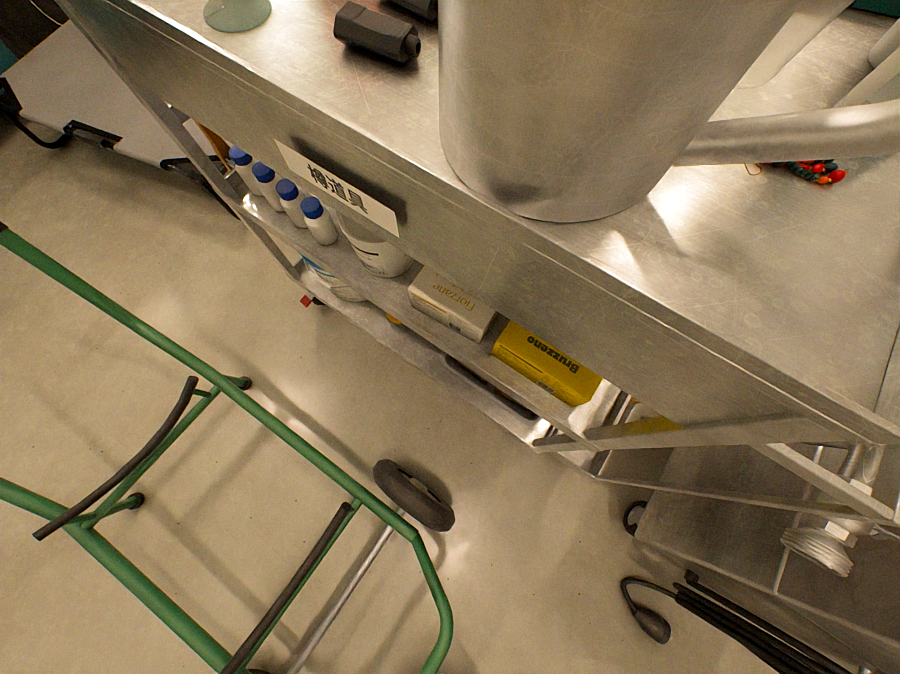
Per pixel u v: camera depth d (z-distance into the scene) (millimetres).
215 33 325
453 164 265
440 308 585
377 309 1039
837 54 319
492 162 227
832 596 433
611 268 224
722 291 237
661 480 880
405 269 675
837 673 506
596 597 921
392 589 924
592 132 184
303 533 967
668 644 889
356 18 299
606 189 224
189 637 730
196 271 1244
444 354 939
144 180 1380
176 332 1165
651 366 291
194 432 1057
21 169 1393
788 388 209
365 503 827
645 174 222
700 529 676
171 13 334
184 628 735
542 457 1038
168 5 338
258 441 1049
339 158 327
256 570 937
